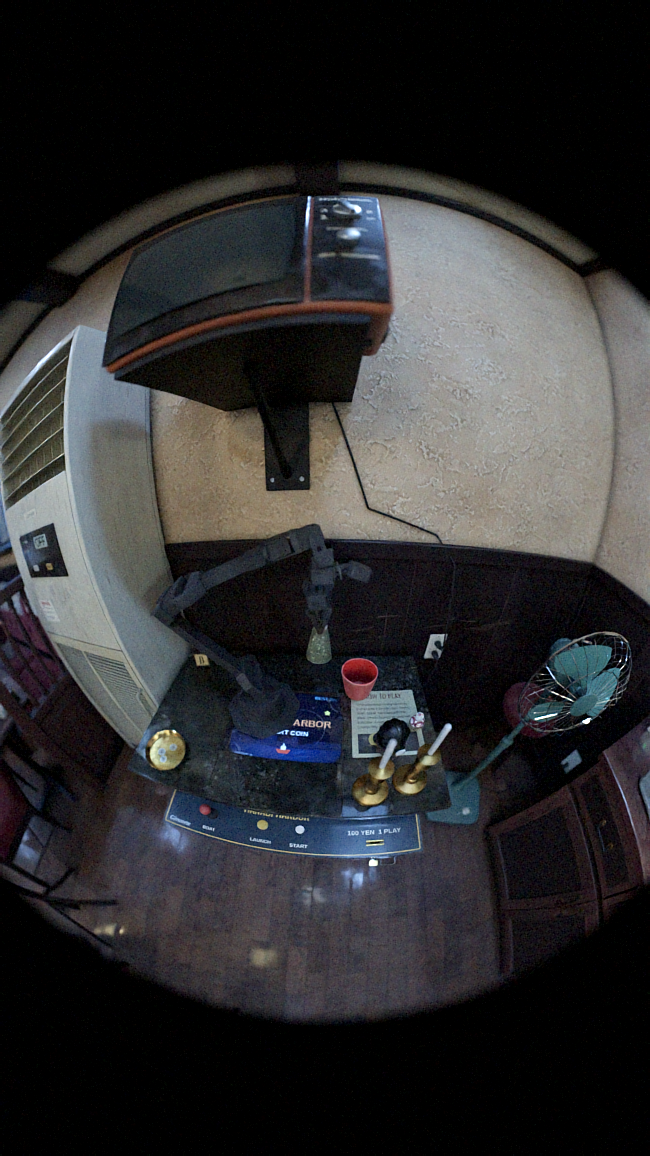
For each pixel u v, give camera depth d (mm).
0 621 350
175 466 604
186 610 849
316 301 141
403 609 806
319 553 476
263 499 659
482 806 753
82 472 334
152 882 354
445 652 900
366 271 109
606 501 539
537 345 322
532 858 293
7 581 852
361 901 442
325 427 559
